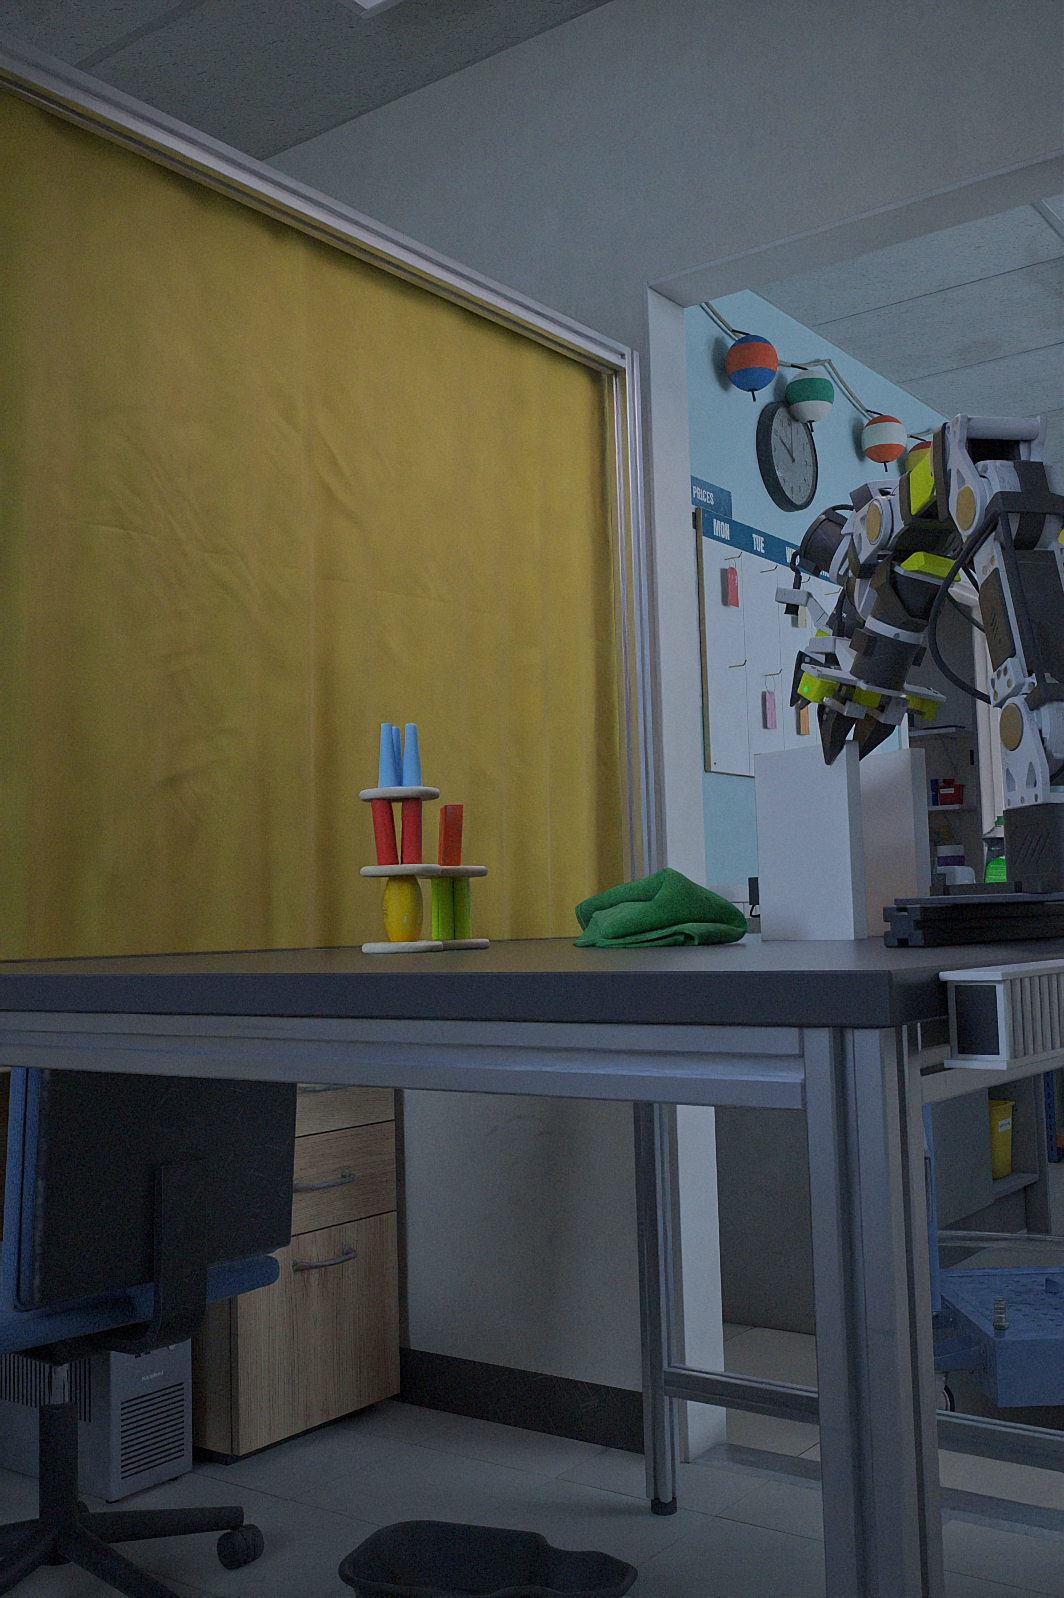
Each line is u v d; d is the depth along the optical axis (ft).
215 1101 6.546
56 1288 5.959
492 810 7.289
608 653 8.265
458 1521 7.710
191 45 9.587
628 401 8.205
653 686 8.825
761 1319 11.190
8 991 3.487
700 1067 2.448
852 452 15.090
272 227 6.435
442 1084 2.734
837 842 5.045
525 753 7.569
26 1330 6.030
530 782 7.562
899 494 4.615
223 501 6.113
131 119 5.628
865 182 8.179
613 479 8.232
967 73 7.865
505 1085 2.648
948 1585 6.813
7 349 5.347
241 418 6.199
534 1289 9.120
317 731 6.486
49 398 5.453
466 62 9.858
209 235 6.172
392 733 4.953
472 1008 2.659
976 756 19.103
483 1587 6.884
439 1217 9.581
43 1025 3.455
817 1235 2.279
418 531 7.020
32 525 5.337
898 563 4.862
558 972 2.555
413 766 4.938
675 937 4.645
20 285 5.389
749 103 8.630
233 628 6.086
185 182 6.057
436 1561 6.989
